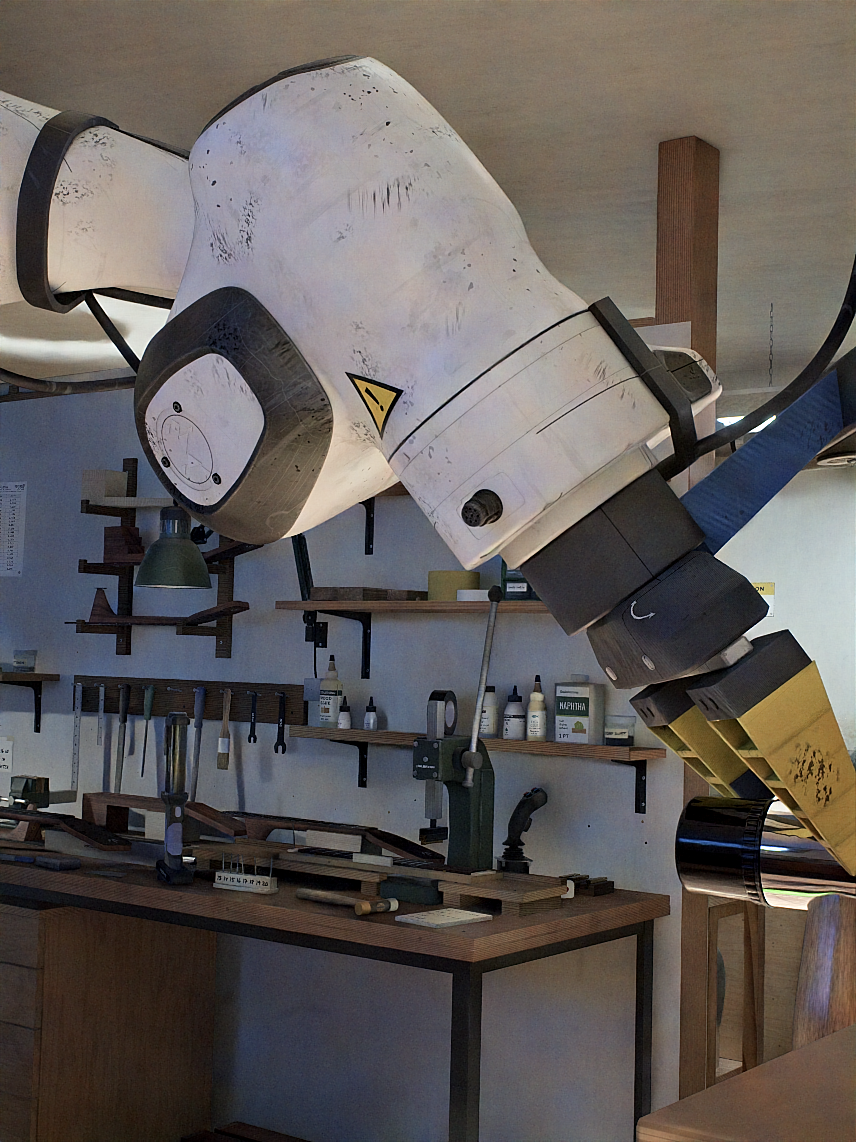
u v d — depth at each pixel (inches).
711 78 119.15
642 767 131.05
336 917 113.92
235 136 20.52
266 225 20.53
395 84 20.82
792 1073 8.73
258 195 20.48
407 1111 143.58
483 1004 139.29
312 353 21.05
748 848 20.77
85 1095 140.73
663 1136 7.72
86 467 175.65
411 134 20.34
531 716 133.80
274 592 157.39
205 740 161.92
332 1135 148.67
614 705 133.13
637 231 162.22
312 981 151.31
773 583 233.27
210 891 124.20
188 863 139.90
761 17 107.70
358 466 22.97
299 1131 151.14
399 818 146.18
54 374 257.68
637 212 155.32
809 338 213.61
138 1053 145.77
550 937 114.02
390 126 20.27
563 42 112.89
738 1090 8.36
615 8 106.78
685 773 129.01
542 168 142.08
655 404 20.62
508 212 20.78
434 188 20.13
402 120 20.39
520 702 138.87
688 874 21.29
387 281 19.94
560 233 163.72
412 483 20.90
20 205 26.53
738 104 124.57
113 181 27.36
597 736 131.00
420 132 20.44
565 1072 133.84
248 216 20.71
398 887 121.78
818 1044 9.41
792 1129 7.69
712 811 21.32
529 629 138.77
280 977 153.79
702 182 132.83
